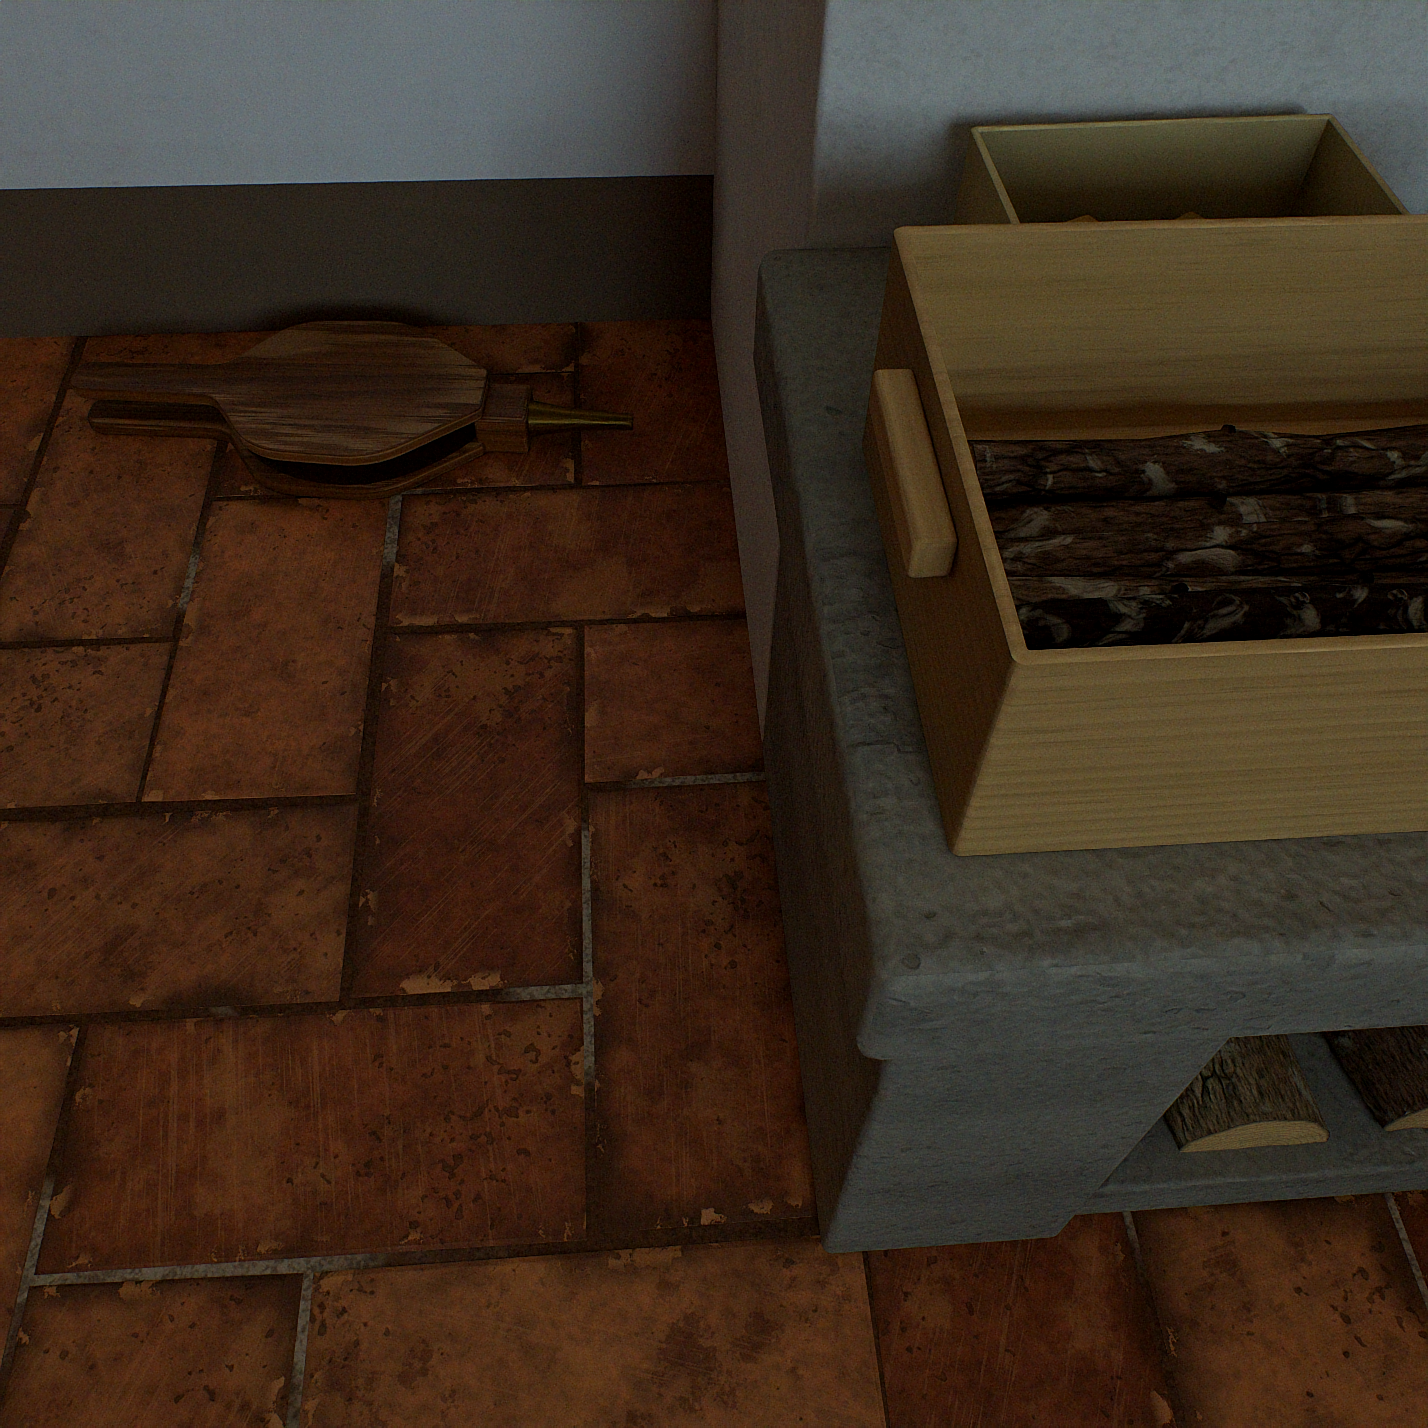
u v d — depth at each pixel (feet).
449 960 2.351
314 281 3.352
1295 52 1.555
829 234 1.707
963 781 1.073
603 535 3.021
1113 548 1.257
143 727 2.655
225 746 2.629
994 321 1.330
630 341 3.471
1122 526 1.298
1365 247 1.292
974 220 1.531
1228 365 1.401
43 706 2.683
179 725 2.659
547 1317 1.989
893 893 1.113
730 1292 2.018
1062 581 1.240
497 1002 2.307
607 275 3.403
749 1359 1.960
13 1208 2.070
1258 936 1.097
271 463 3.087
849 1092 1.676
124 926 2.379
